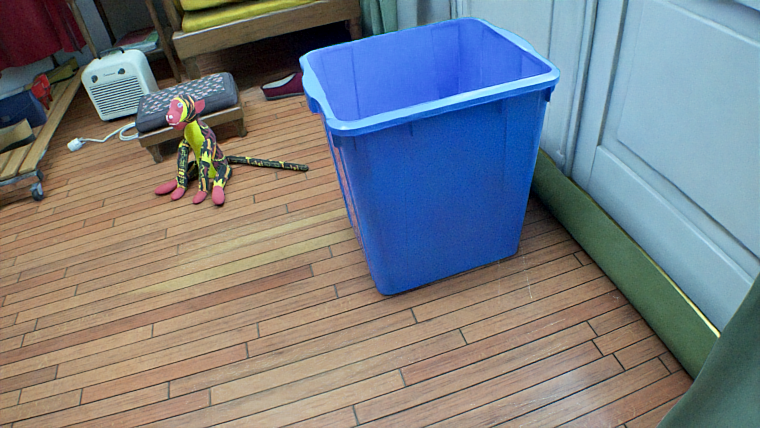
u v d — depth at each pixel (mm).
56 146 1656
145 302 1007
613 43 845
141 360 890
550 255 977
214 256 1094
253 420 775
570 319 853
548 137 1189
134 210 1273
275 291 991
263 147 1438
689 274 816
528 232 1035
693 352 706
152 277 1064
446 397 770
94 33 2043
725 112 649
